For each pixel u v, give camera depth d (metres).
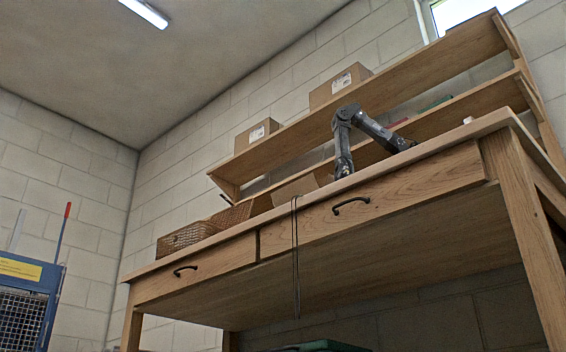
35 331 2.828
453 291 1.864
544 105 1.898
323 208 1.532
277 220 1.668
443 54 2.102
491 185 1.184
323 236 1.485
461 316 1.805
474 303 1.793
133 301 2.150
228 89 3.791
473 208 1.294
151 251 3.661
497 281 1.761
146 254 3.698
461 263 1.674
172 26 3.239
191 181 3.643
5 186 3.488
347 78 2.379
